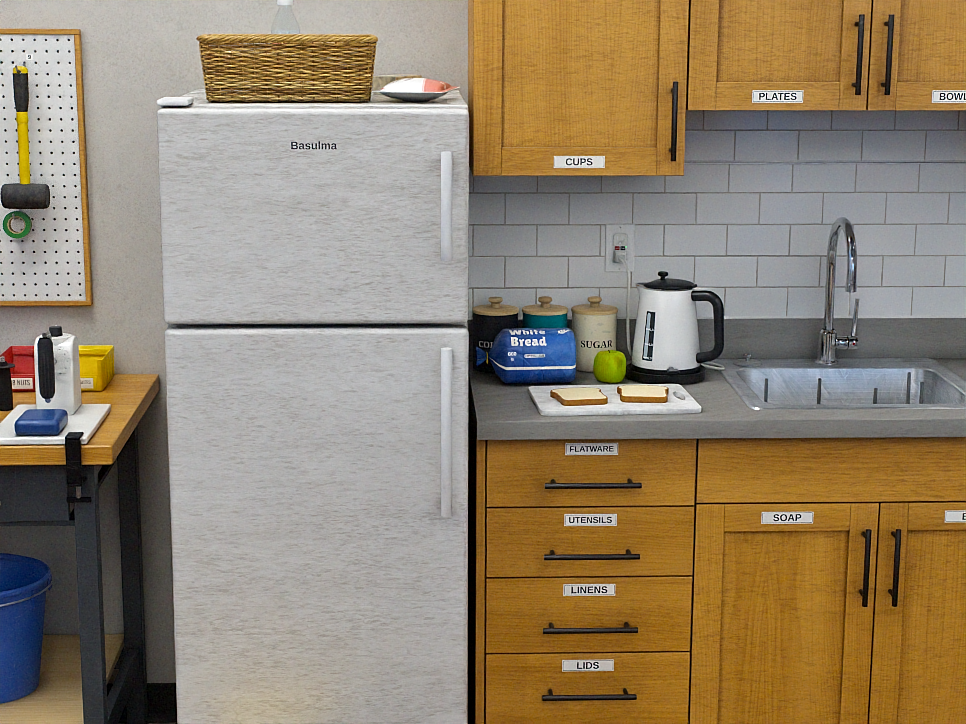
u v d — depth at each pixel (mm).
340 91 3457
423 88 3464
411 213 3391
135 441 4073
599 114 3739
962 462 3654
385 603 3553
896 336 4171
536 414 3613
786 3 3708
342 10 3978
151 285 4089
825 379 4078
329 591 3543
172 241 3383
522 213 4081
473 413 3752
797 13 3713
